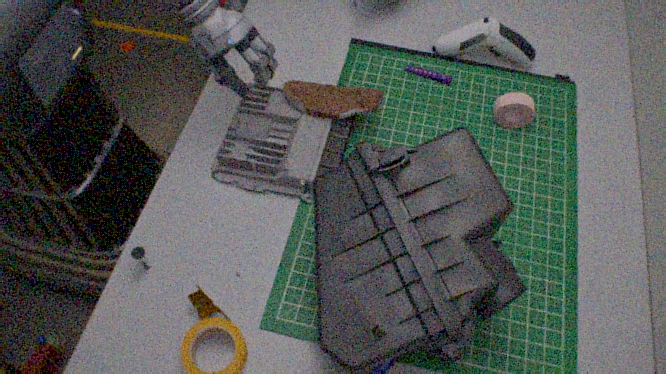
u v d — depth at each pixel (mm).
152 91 2048
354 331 641
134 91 2047
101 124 1301
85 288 1498
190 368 704
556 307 795
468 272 652
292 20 1132
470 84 1035
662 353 741
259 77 824
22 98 977
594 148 960
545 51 1092
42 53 994
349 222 695
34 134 1132
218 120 983
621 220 880
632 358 758
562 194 902
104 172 1334
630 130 983
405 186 705
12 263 1511
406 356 754
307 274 819
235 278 818
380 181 694
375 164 687
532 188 908
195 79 2083
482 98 1016
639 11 1086
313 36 1106
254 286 811
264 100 969
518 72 1058
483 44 1024
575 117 994
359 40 1101
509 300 646
